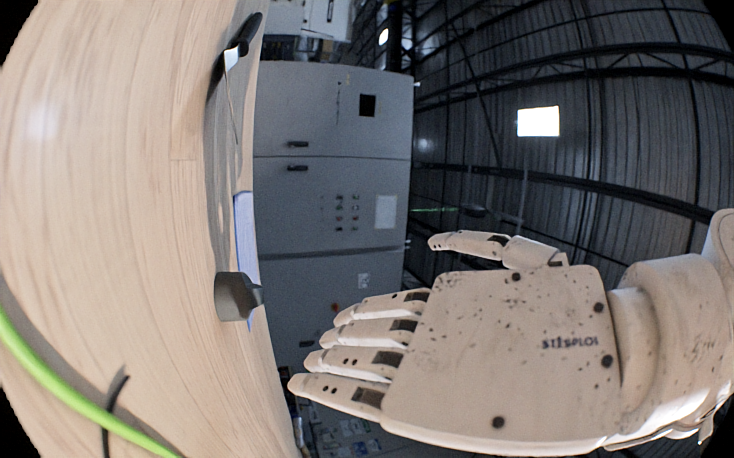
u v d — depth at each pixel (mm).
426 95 4594
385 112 1859
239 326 215
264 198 1730
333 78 1660
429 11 4771
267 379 321
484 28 3331
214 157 164
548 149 2781
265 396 269
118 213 51
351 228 2012
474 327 87
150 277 70
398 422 64
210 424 86
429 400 67
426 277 6172
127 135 52
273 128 1624
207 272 143
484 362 72
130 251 57
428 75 4999
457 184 4809
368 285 2197
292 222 1844
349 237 2026
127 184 56
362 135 1850
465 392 65
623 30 1112
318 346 2196
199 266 129
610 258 1829
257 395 224
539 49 2474
